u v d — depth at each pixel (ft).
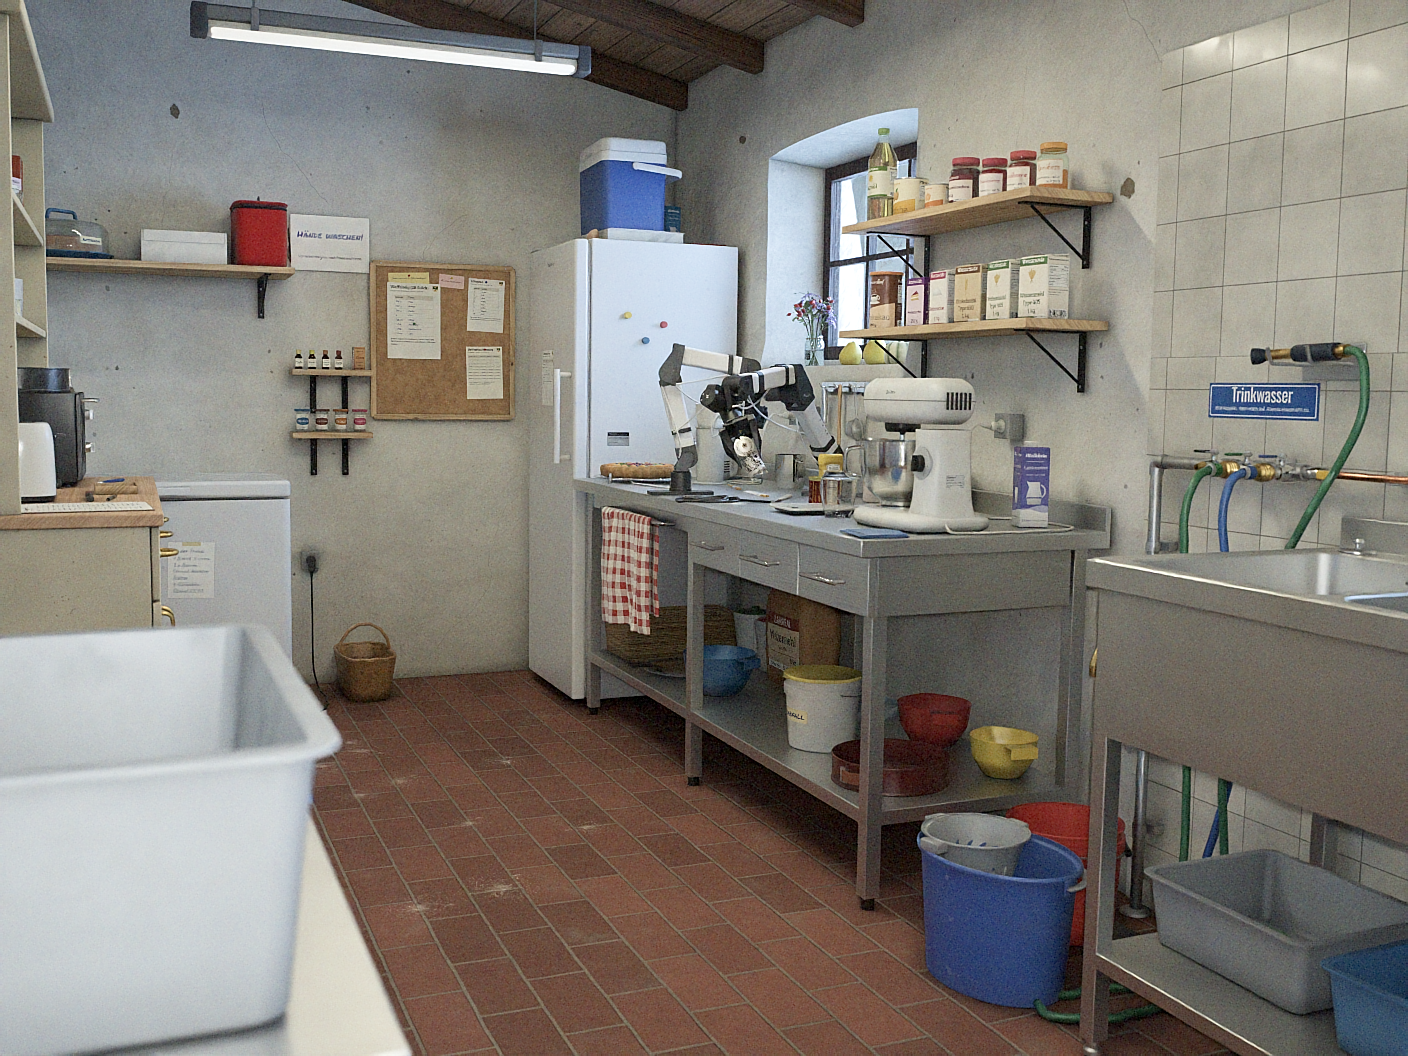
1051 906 8.469
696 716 13.091
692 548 12.950
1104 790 7.770
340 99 17.099
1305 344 8.488
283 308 17.053
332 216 17.159
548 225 18.295
